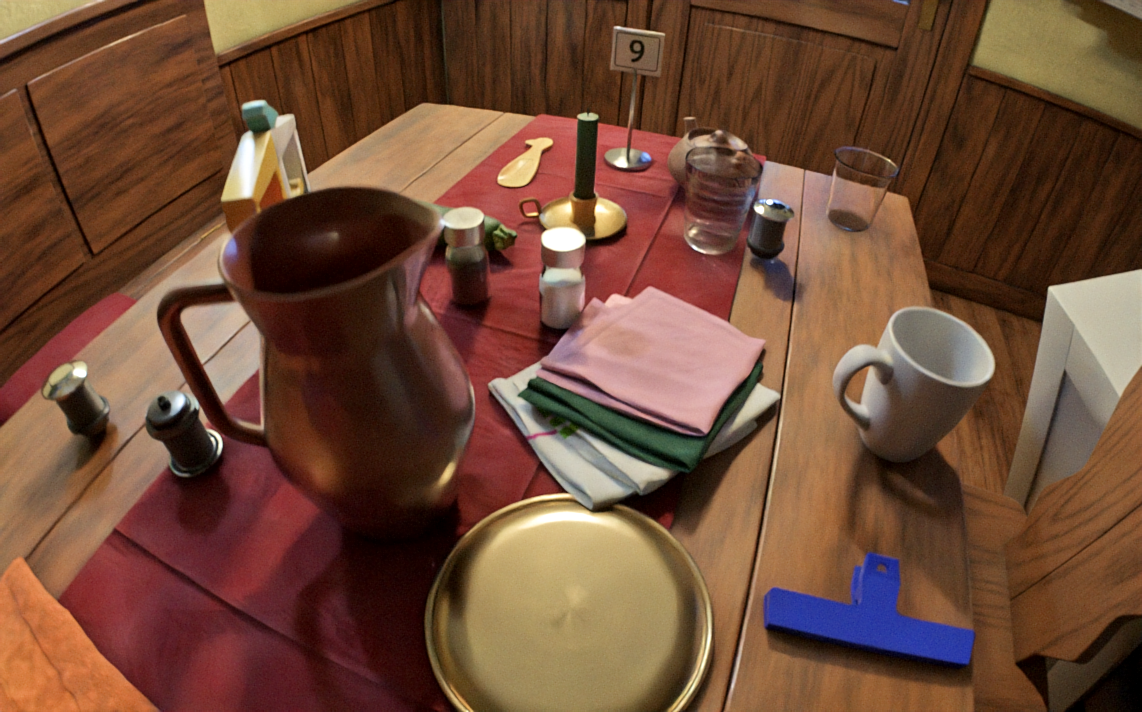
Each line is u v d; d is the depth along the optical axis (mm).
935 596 344
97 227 901
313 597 322
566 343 481
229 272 232
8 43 597
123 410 417
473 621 310
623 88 1882
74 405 360
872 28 1505
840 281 605
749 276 599
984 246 1790
